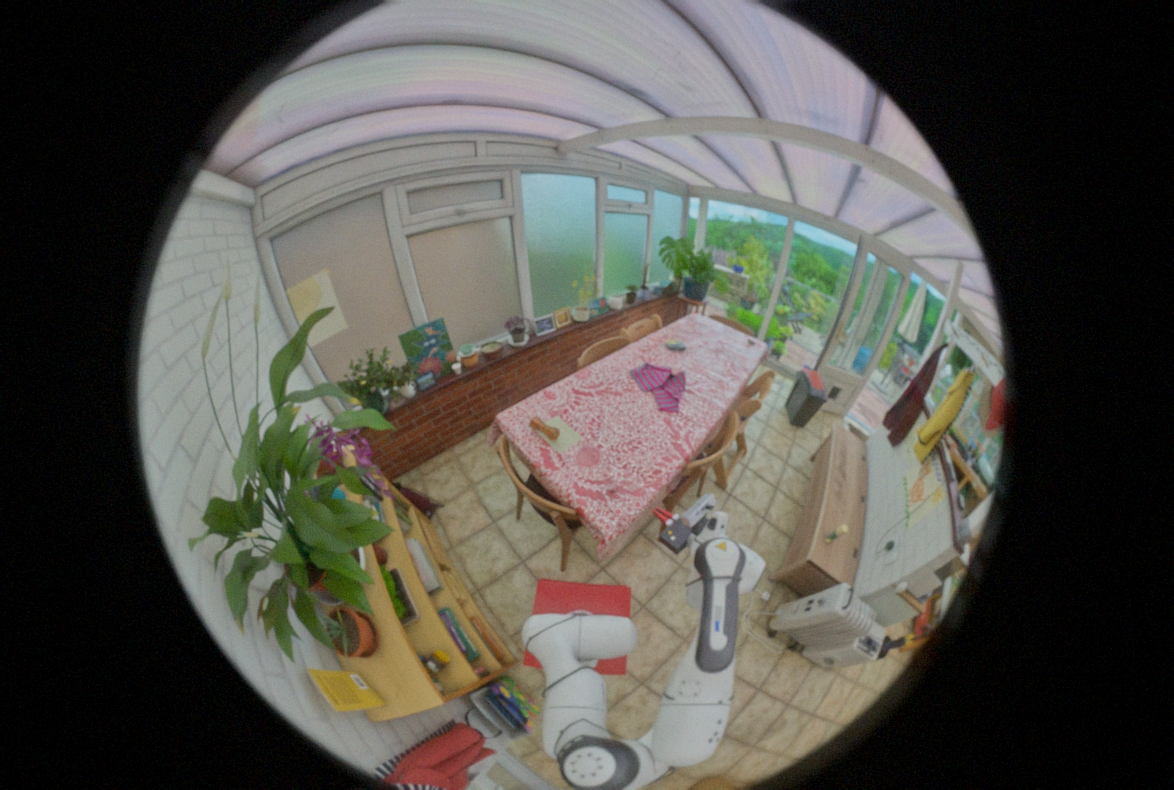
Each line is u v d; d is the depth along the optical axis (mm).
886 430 875
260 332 537
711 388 1260
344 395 345
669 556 1237
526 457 984
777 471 1576
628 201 1996
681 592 1052
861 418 1854
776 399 2241
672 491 1135
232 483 217
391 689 203
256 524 178
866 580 400
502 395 2044
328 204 657
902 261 721
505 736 346
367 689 165
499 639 862
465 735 193
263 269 534
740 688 484
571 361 2411
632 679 690
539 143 1200
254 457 201
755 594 929
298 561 164
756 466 1646
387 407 1422
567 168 1445
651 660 765
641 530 1386
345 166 596
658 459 937
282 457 303
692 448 958
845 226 1149
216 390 226
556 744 111
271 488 270
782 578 874
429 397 1590
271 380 276
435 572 926
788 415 2021
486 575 1176
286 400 266
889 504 542
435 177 985
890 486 603
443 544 1302
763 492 1463
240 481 150
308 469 439
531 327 2068
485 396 1928
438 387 1570
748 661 609
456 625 708
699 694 139
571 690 223
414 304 1339
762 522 1290
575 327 2169
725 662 163
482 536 1370
